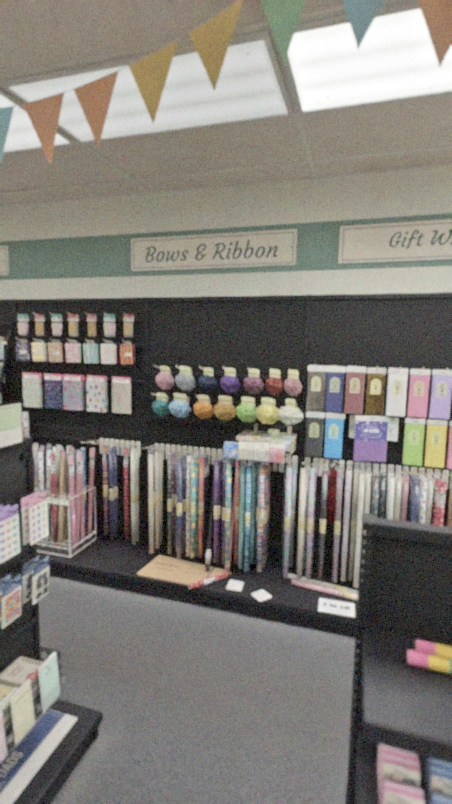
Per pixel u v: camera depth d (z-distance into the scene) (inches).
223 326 126.56
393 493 108.89
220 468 123.55
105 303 136.95
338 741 80.21
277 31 51.46
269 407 114.43
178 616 115.55
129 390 135.55
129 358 133.01
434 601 41.98
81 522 138.91
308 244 119.90
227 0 58.08
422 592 42.21
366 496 111.19
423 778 39.56
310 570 117.16
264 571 127.49
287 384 115.68
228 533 122.07
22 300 145.37
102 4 59.21
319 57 67.89
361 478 110.06
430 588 41.94
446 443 112.80
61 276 144.04
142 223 133.44
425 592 42.13
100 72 72.64
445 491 114.27
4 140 63.69
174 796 70.08
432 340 110.86
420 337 111.59
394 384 111.67
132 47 67.54
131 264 135.66
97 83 58.34
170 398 133.39
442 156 103.85
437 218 110.06
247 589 117.99
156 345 133.54
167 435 136.13
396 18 59.76
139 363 135.98
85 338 140.59
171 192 129.57
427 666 37.52
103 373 140.20
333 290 119.42
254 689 91.72
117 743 79.01
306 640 107.13
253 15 60.60
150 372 133.85
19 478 74.07
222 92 77.61
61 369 144.71
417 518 111.73
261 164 109.95
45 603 120.37
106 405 137.98
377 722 32.50
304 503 115.19
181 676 94.91
